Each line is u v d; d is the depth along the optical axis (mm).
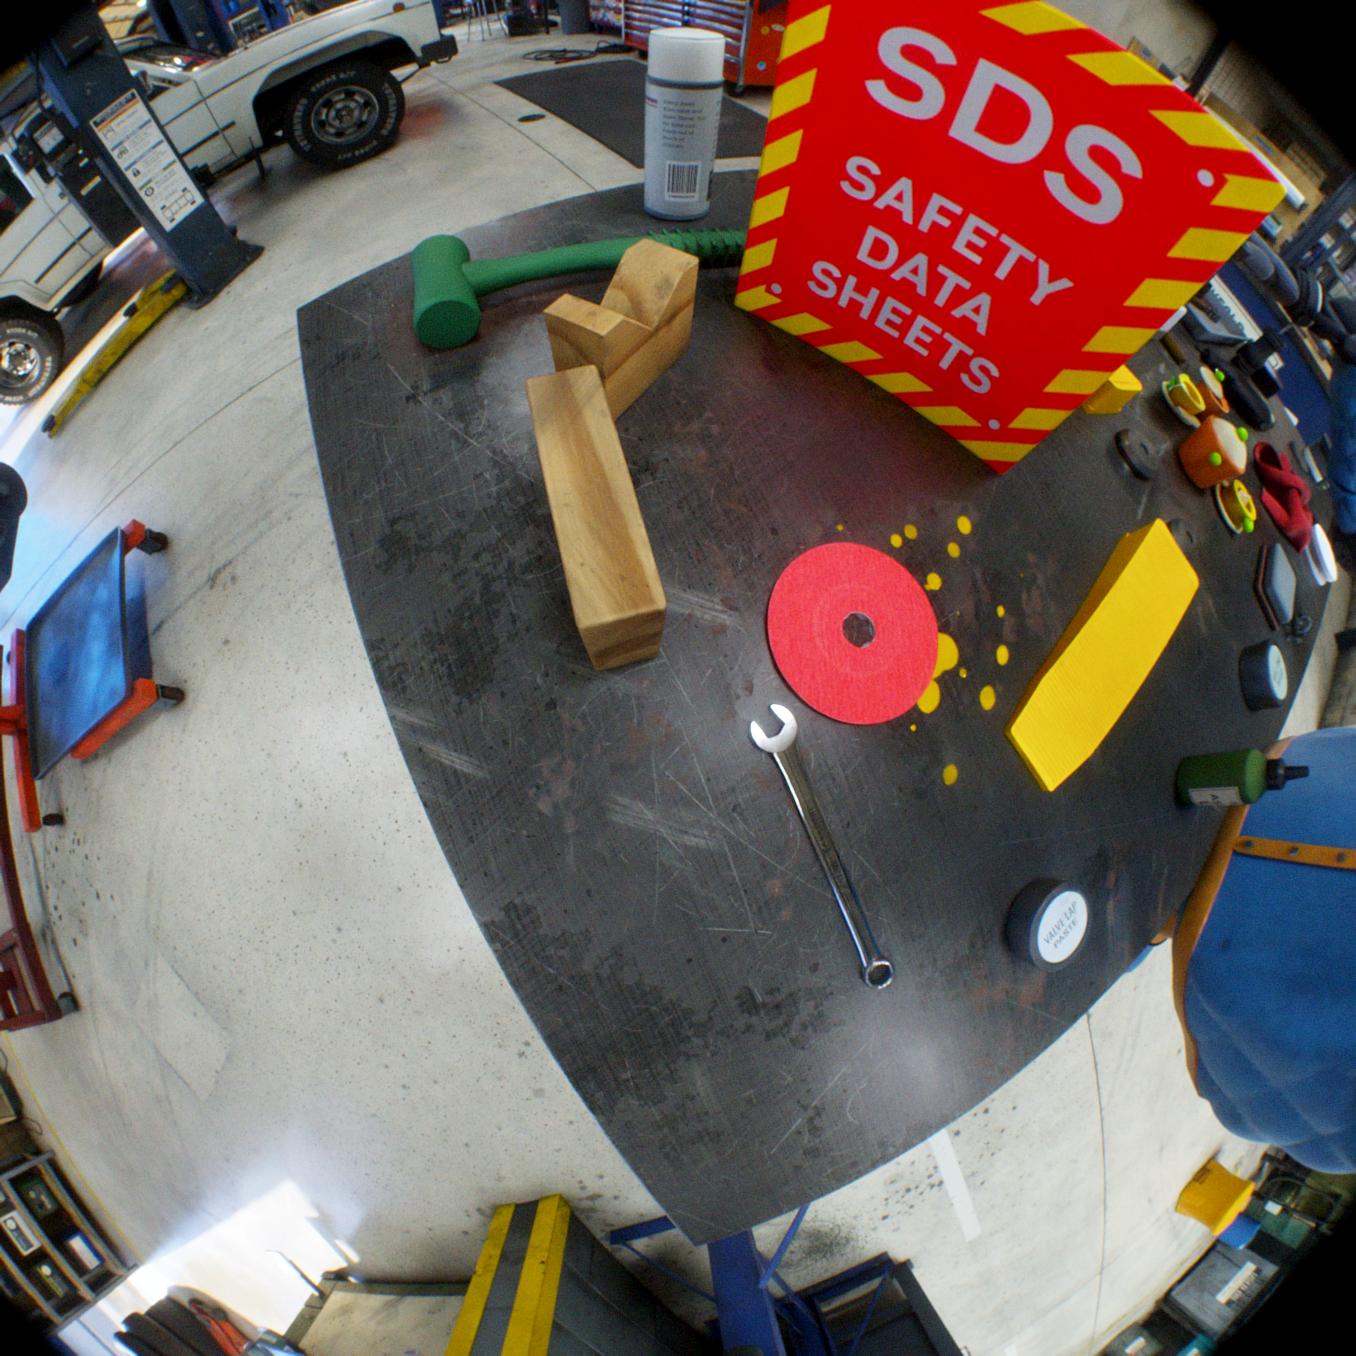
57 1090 796
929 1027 246
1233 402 358
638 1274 841
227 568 1219
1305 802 177
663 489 307
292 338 1397
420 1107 958
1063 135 86
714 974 255
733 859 267
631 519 207
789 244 258
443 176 1618
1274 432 374
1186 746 276
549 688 284
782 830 270
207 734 1129
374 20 817
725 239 325
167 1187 775
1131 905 254
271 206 1686
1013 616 294
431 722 280
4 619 1209
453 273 293
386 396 324
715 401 321
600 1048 247
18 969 788
